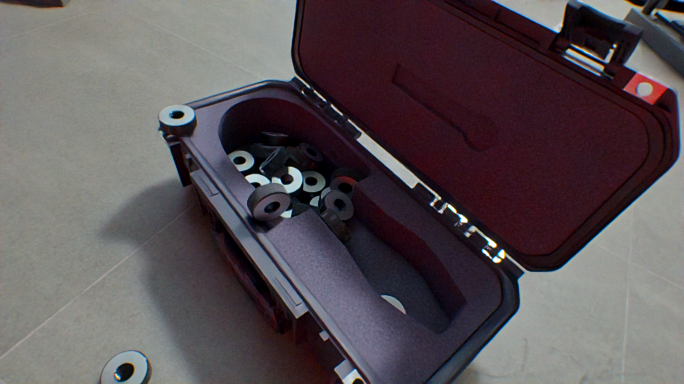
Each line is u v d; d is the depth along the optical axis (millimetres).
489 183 409
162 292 462
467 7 358
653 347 504
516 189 388
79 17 861
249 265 471
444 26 385
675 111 269
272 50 881
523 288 538
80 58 757
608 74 299
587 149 325
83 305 439
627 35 259
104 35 825
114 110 669
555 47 324
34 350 401
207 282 479
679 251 629
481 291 396
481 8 352
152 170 589
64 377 388
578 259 588
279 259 383
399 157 498
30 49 754
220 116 526
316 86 579
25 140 594
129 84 723
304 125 586
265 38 914
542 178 363
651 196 715
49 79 701
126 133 635
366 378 318
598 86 301
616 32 274
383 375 327
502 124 375
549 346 485
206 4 991
